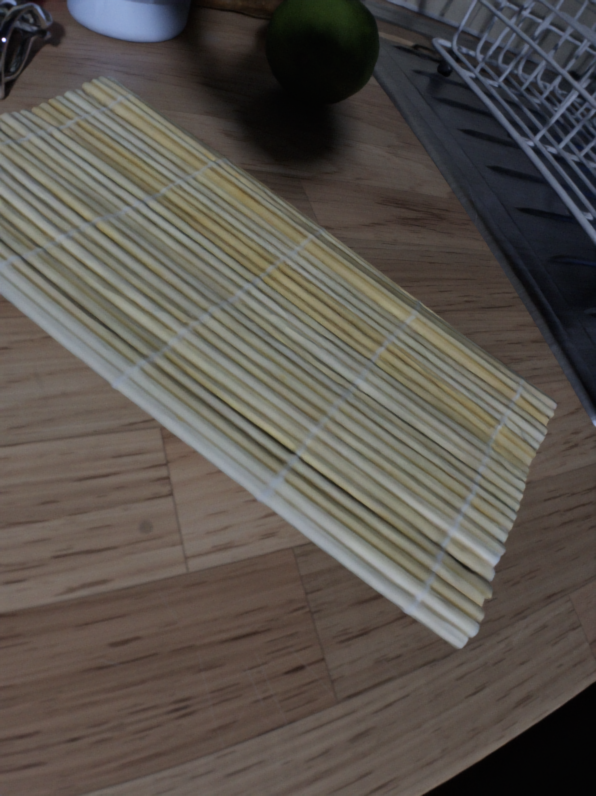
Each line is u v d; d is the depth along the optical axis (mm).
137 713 96
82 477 117
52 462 116
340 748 106
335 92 235
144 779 90
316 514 124
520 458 163
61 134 165
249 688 107
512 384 176
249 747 100
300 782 100
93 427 124
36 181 149
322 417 141
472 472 150
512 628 139
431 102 342
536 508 167
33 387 123
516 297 233
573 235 313
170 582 112
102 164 164
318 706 110
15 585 100
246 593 117
